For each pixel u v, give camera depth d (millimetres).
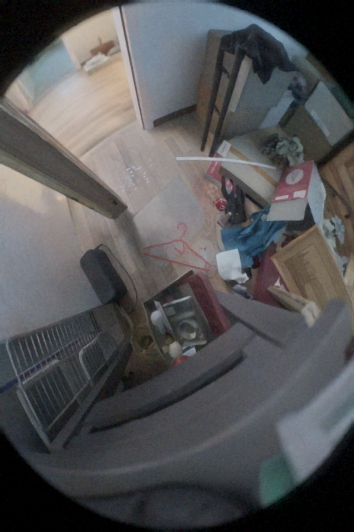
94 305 779
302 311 257
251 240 861
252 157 827
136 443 162
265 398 110
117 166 958
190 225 926
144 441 162
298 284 709
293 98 677
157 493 77
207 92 733
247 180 813
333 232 859
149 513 51
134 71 527
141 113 836
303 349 123
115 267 911
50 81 1099
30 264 417
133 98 765
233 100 575
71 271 694
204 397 201
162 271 911
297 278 702
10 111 135
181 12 280
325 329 116
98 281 725
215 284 907
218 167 899
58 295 522
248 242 874
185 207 937
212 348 329
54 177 394
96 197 646
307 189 563
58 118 1014
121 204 837
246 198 944
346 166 564
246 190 866
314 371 104
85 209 937
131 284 905
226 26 372
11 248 337
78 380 421
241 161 806
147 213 934
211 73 564
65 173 417
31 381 224
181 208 936
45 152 299
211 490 77
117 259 915
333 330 107
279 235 875
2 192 325
